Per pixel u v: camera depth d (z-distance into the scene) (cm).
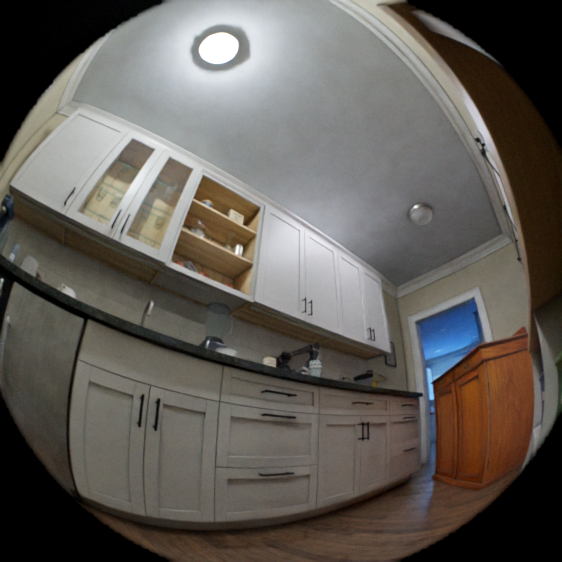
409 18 7.2
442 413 183.0
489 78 8.9
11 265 58.5
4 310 54.7
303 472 113.5
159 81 156.8
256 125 202.7
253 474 97.7
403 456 173.1
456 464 127.4
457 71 9.8
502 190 154.9
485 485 75.5
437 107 166.8
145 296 161.5
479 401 122.2
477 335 606.7
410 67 139.4
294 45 138.5
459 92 12.7
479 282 305.2
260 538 74.3
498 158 15.3
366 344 245.9
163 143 177.5
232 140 215.2
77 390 68.1
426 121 181.8
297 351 212.0
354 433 149.5
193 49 135.7
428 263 352.7
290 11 109.3
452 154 204.7
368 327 259.2
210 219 200.9
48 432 49.0
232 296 178.9
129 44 112.2
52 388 59.9
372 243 325.4
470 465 107.7
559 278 27.6
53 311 71.5
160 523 64.6
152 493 66.2
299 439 122.9
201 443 92.0
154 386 91.6
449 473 134.9
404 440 182.1
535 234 20.8
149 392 88.4
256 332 210.3
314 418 134.2
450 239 307.0
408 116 181.6
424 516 74.6
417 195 255.3
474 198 244.8
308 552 57.5
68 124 119.7
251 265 199.9
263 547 63.0
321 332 218.6
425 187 244.9
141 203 148.7
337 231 311.2
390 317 374.7
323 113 190.7
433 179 234.6
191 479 80.6
